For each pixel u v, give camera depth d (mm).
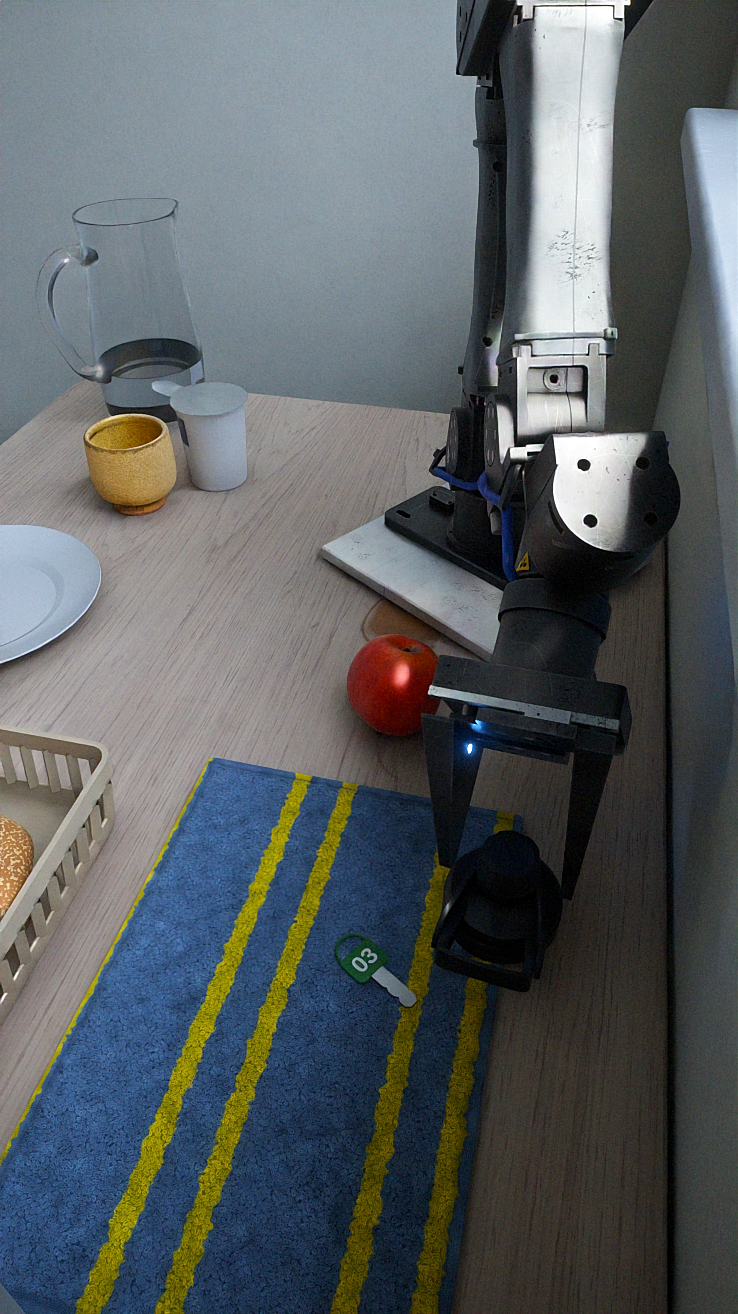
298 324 1165
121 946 475
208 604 714
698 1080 384
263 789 559
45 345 1282
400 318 1125
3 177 1133
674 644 658
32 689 638
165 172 1079
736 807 397
